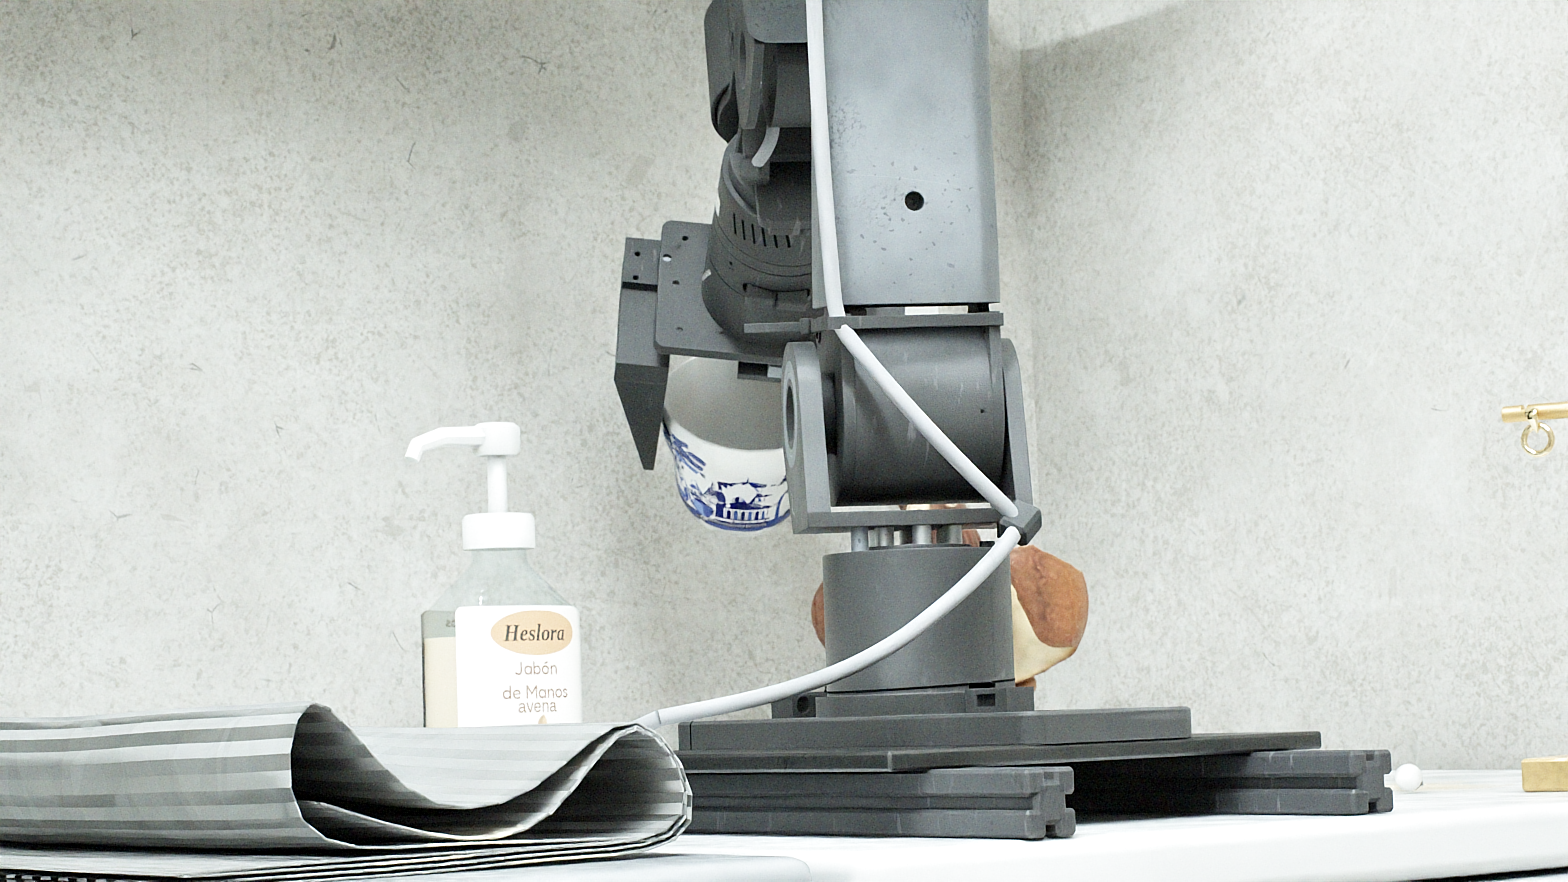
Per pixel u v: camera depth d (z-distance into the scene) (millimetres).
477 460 1503
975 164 1056
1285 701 1562
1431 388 1489
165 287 1412
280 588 1433
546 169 1541
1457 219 1479
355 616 1455
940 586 1021
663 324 1407
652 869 812
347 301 1467
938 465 1048
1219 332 1606
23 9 1382
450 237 1505
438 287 1498
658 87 1587
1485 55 1467
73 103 1392
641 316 1434
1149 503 1646
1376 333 1519
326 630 1445
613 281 1560
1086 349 1688
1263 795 1005
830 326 1032
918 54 1057
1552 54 1435
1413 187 1501
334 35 1476
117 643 1382
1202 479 1614
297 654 1435
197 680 1404
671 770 865
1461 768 1469
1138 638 1650
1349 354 1533
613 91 1570
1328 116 1548
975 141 1057
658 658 1556
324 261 1462
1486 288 1463
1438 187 1489
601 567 1540
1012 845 885
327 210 1465
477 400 1506
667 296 1416
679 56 1597
